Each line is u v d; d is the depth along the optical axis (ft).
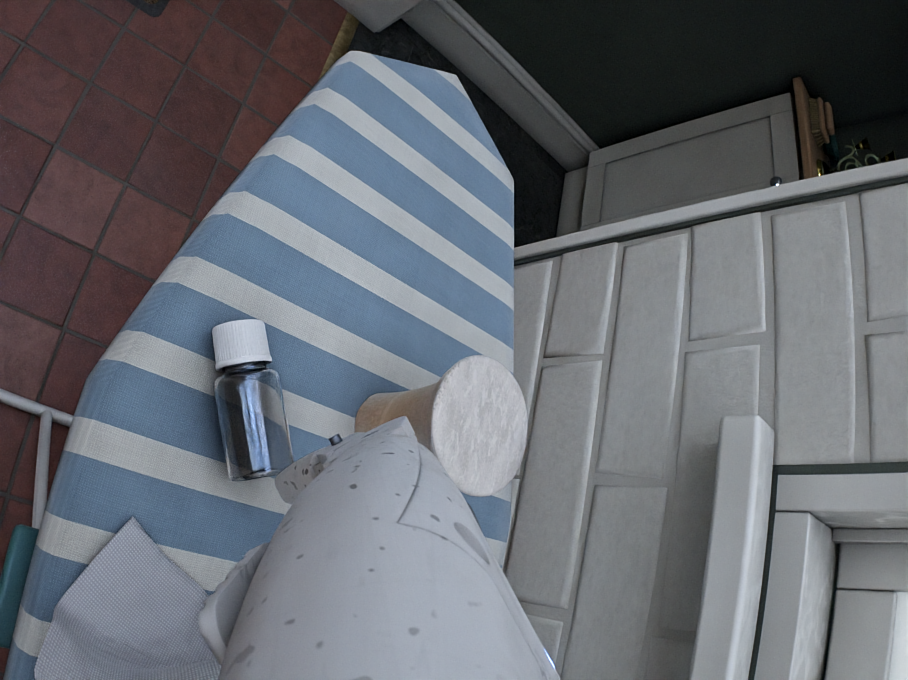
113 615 0.884
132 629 0.901
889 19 4.283
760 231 1.574
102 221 3.624
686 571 1.378
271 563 0.212
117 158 3.713
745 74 5.424
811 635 1.228
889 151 5.196
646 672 1.339
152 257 3.849
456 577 0.190
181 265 1.077
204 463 1.045
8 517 3.058
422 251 1.470
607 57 5.699
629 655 1.384
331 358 1.260
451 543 0.212
